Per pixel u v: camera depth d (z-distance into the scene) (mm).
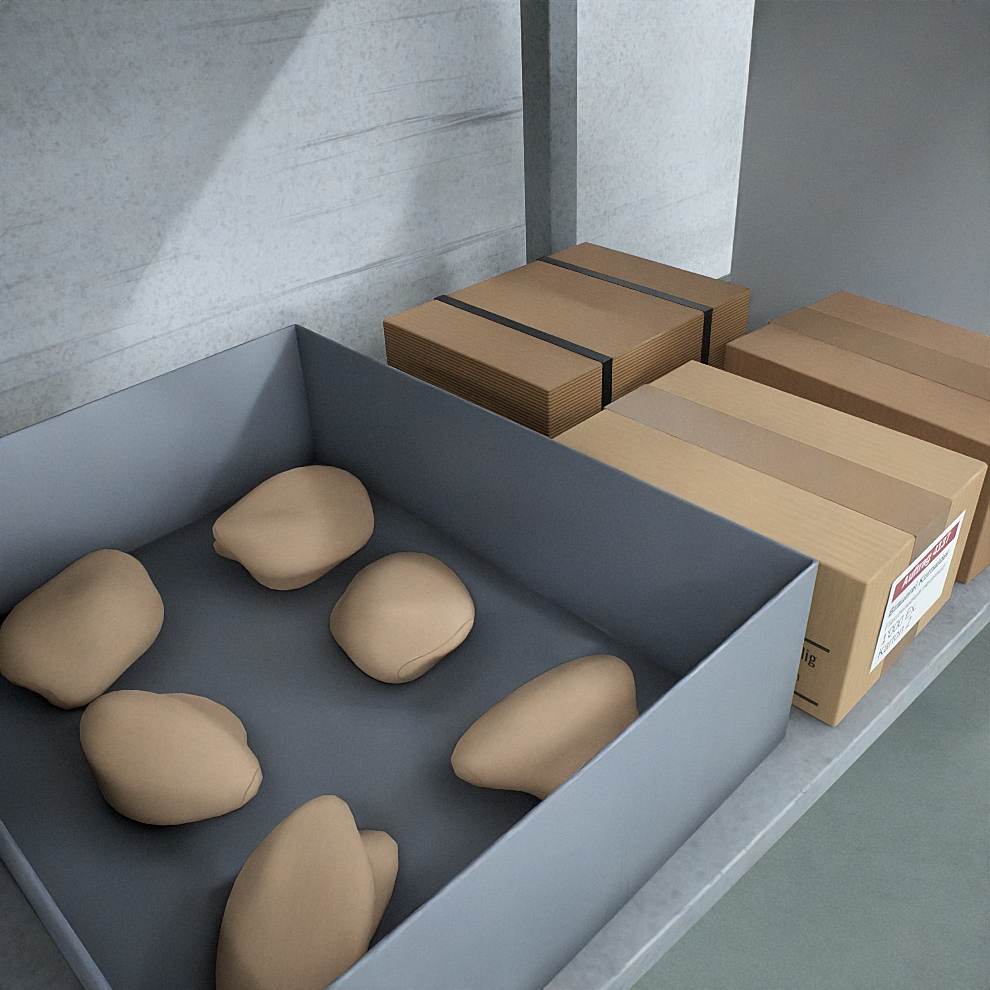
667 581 559
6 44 745
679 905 459
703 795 480
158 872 482
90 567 611
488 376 780
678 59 1282
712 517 511
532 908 383
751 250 1022
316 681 595
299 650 619
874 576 493
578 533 601
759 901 684
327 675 599
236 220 943
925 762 782
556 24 983
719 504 553
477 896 345
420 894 467
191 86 859
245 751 494
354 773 532
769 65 918
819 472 576
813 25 868
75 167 819
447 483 686
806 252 972
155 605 614
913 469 575
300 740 554
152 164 864
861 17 832
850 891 687
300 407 785
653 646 594
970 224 833
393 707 574
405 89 1014
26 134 782
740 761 501
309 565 653
